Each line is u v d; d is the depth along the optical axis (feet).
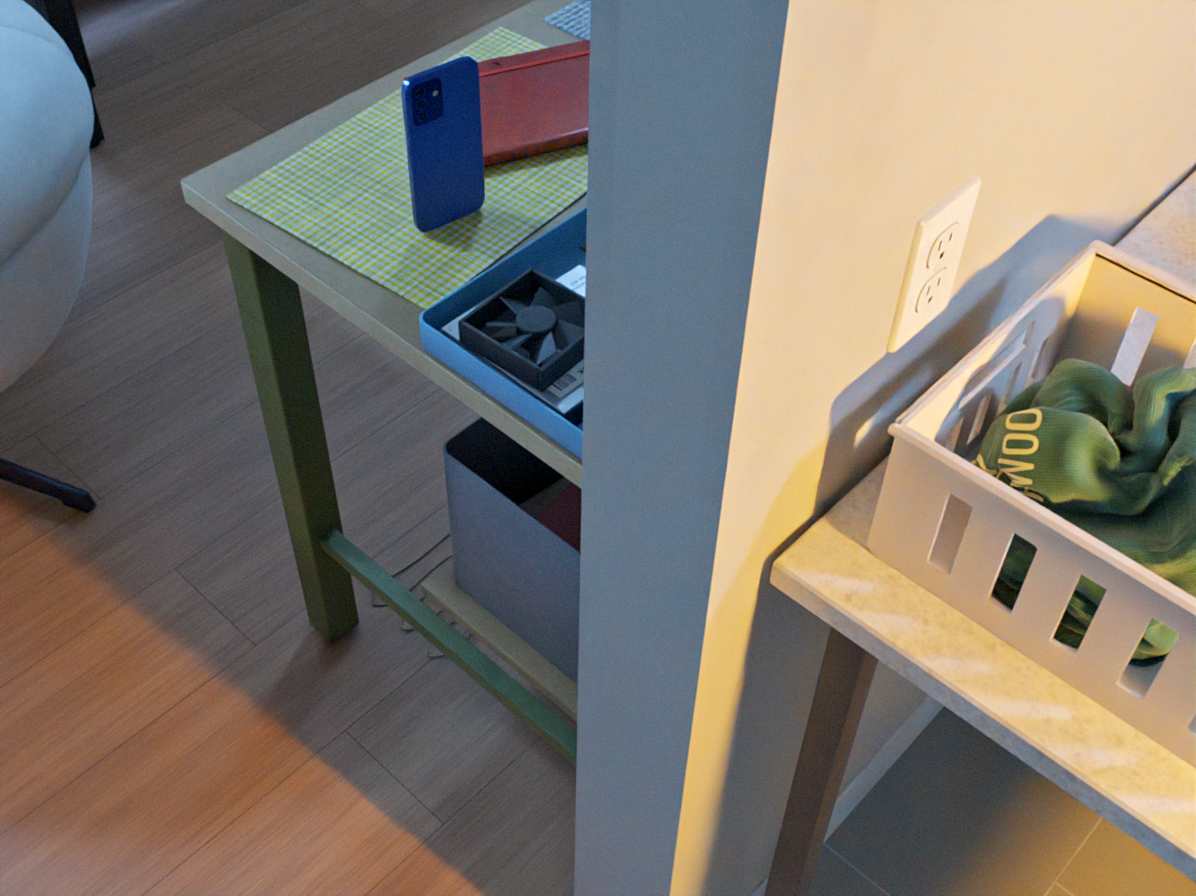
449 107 3.920
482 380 3.656
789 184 2.273
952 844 5.451
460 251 4.110
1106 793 2.740
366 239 4.145
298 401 5.007
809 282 2.541
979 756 5.731
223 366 7.332
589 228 2.608
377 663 6.019
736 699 3.574
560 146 4.460
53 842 5.411
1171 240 3.992
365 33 9.759
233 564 6.394
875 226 2.638
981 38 2.554
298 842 5.423
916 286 2.933
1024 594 2.862
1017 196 3.177
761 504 2.960
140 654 6.037
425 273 4.036
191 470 6.805
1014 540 2.983
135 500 6.663
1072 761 2.785
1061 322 3.387
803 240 2.427
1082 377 2.954
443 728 5.794
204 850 5.395
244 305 4.701
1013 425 2.945
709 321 2.499
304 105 9.103
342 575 5.822
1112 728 2.841
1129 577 2.604
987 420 3.341
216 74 9.357
